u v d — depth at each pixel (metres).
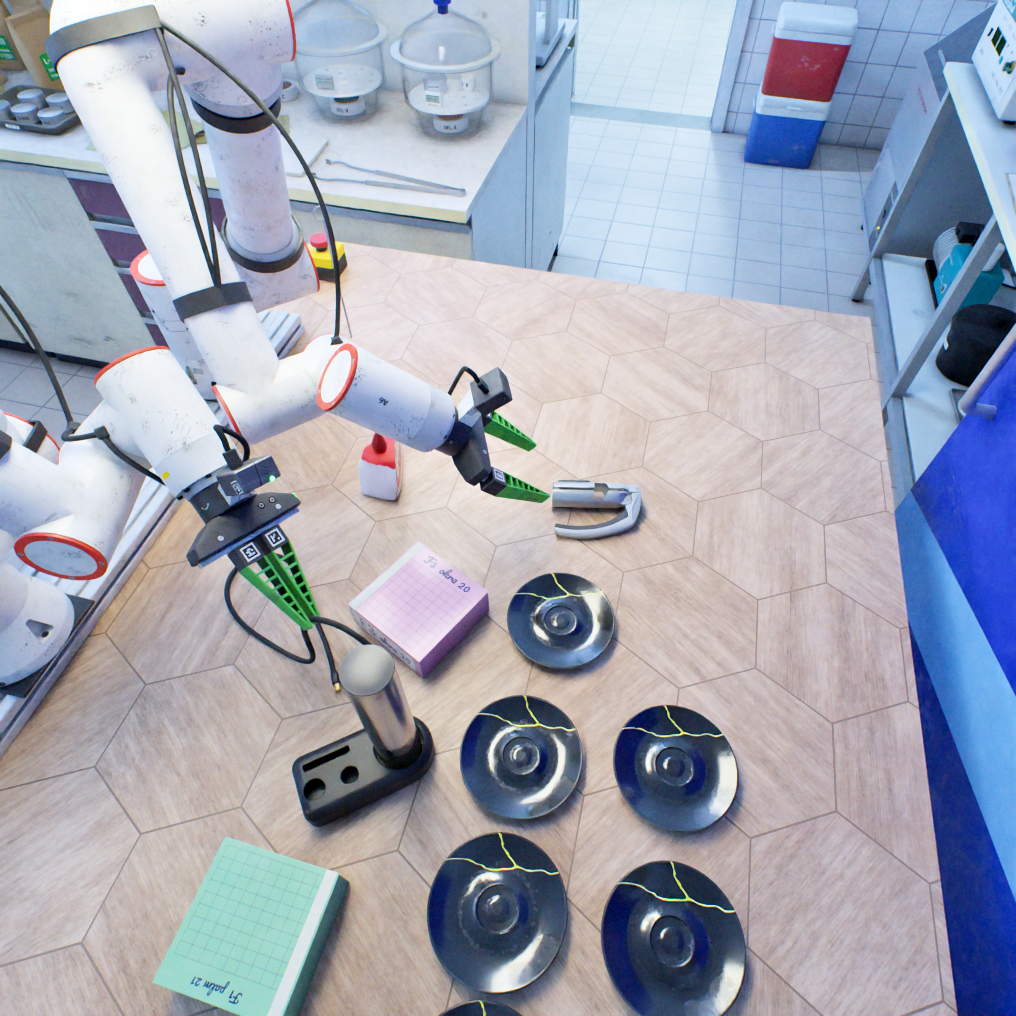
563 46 2.326
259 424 0.765
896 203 2.575
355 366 0.699
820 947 0.697
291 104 1.995
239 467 0.624
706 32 4.989
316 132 1.881
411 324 1.333
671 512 1.047
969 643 1.023
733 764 0.794
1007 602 0.949
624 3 5.386
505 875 0.727
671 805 0.774
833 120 3.766
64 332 2.406
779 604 0.947
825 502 1.062
